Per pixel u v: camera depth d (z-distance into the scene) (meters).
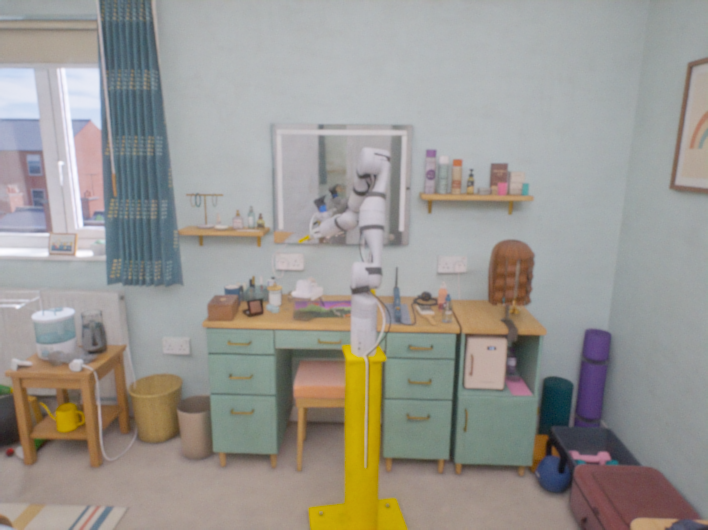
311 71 2.412
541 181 2.486
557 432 2.550
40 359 2.416
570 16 2.316
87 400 2.313
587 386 2.565
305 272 2.635
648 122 2.283
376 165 1.759
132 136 2.332
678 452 2.021
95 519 2.052
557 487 2.207
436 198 2.355
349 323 2.200
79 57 2.517
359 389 1.761
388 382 2.233
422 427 2.274
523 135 2.441
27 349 2.681
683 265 2.010
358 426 1.793
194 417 2.395
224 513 2.099
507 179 2.490
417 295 2.565
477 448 2.286
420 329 2.168
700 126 1.897
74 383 2.304
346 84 2.420
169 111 2.479
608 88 2.379
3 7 2.401
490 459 2.297
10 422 2.510
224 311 2.204
